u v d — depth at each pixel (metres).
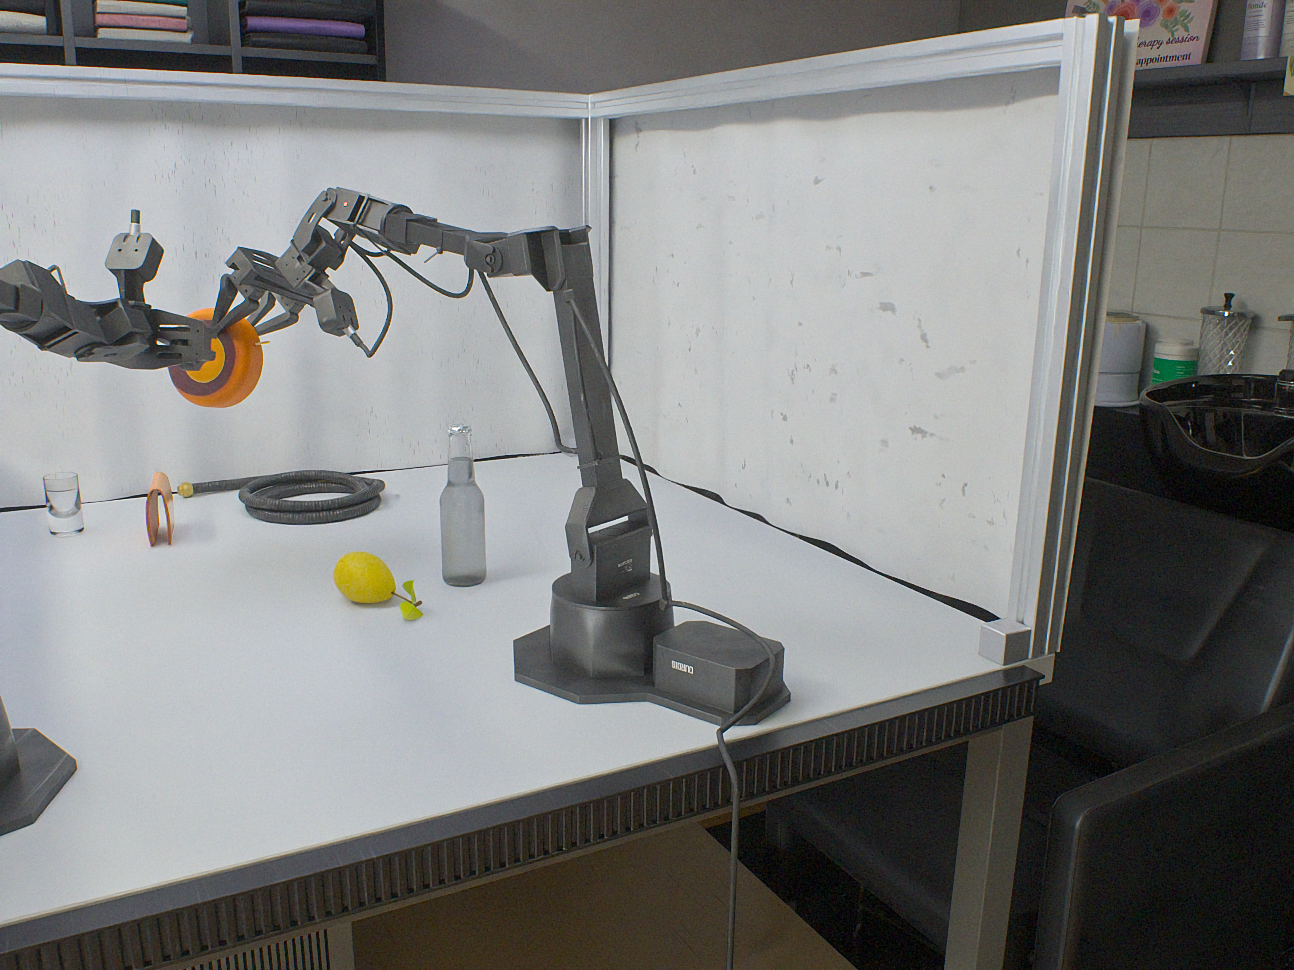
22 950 0.700
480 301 1.964
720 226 1.699
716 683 1.026
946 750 1.863
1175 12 2.407
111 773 0.912
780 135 1.536
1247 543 1.691
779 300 1.579
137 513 1.659
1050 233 1.086
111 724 0.997
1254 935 1.580
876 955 1.926
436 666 1.136
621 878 1.764
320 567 1.432
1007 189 1.202
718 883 1.755
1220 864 1.481
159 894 0.759
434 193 1.870
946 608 1.321
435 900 1.700
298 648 1.175
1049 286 1.095
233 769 0.924
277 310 1.792
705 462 1.838
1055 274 1.093
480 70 2.398
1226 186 2.393
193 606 1.288
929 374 1.344
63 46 1.795
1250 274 2.370
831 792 1.717
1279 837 1.545
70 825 0.835
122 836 0.822
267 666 1.128
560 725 1.014
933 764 1.806
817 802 1.711
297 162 1.756
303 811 0.863
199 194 1.702
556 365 2.063
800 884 1.942
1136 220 2.601
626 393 2.051
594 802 0.897
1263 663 1.617
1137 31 1.038
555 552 1.508
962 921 1.284
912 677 1.127
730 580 1.408
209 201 1.715
